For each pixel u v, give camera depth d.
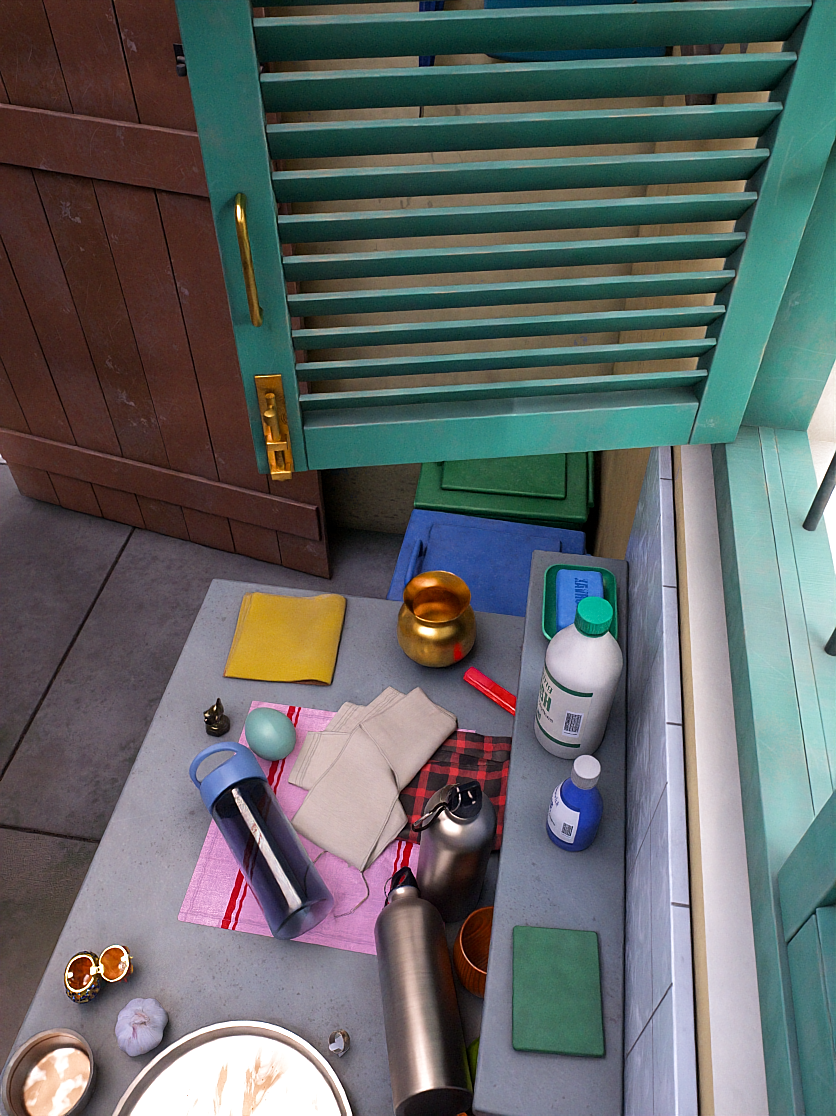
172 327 1.886
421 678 1.210
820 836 0.497
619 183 0.672
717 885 0.609
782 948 0.536
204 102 0.585
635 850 0.804
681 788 0.691
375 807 1.055
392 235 0.685
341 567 2.364
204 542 2.395
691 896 0.638
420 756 1.104
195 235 1.701
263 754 1.091
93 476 2.333
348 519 2.436
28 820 1.881
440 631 1.155
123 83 1.528
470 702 1.184
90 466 2.307
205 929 0.985
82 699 2.086
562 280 0.710
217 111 0.589
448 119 0.610
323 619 1.259
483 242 1.789
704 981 0.575
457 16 0.563
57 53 1.535
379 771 1.079
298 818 1.061
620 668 0.834
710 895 0.604
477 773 1.101
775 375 0.826
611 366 1.948
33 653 2.177
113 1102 0.872
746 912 0.596
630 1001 0.740
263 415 0.770
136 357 1.989
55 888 1.781
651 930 0.687
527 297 0.729
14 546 2.421
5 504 2.533
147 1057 0.899
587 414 0.808
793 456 0.839
